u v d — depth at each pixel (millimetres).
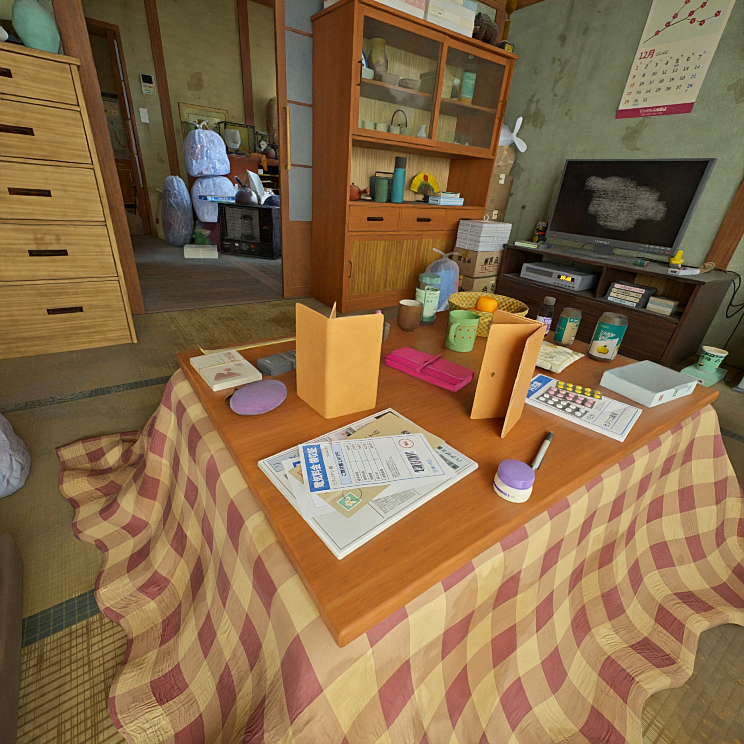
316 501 513
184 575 743
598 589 770
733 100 1977
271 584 460
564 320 1106
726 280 1986
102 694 644
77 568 831
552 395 834
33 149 1427
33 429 1232
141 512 892
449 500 546
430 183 2865
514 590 582
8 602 675
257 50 4472
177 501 800
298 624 415
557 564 647
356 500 517
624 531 799
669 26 2116
